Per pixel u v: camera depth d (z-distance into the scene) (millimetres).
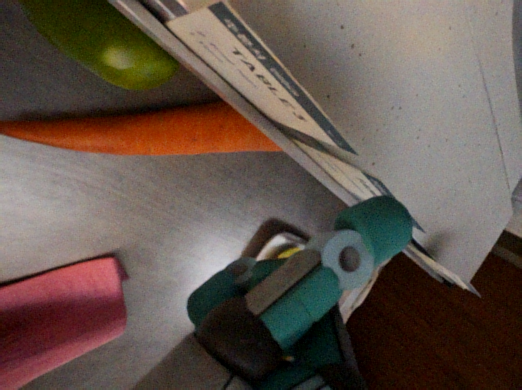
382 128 220
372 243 83
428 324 1470
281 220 425
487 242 481
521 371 1179
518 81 326
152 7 127
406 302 1588
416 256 374
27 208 255
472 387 1237
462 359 1306
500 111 330
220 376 59
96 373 347
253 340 65
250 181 370
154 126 248
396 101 218
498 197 431
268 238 423
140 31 203
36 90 234
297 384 66
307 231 466
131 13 123
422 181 283
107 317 303
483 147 336
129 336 349
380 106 210
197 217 345
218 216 362
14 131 222
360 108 199
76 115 245
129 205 293
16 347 270
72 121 229
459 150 304
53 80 235
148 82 222
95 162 262
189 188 326
